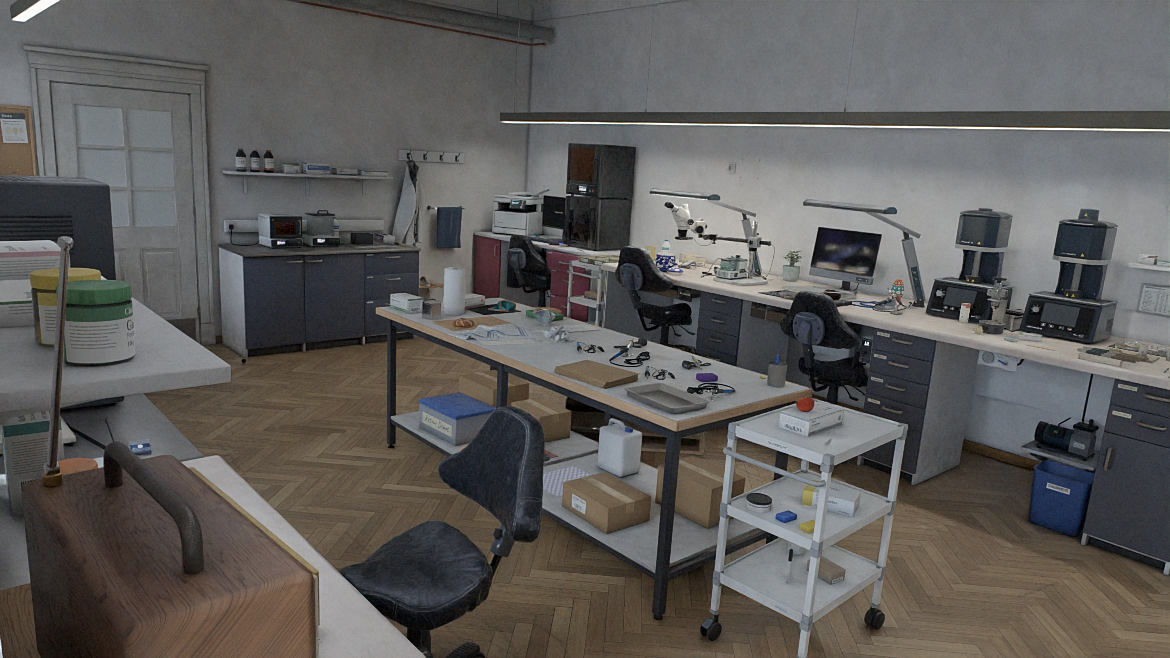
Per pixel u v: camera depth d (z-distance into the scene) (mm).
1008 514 4425
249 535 497
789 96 6229
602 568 3567
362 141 7529
